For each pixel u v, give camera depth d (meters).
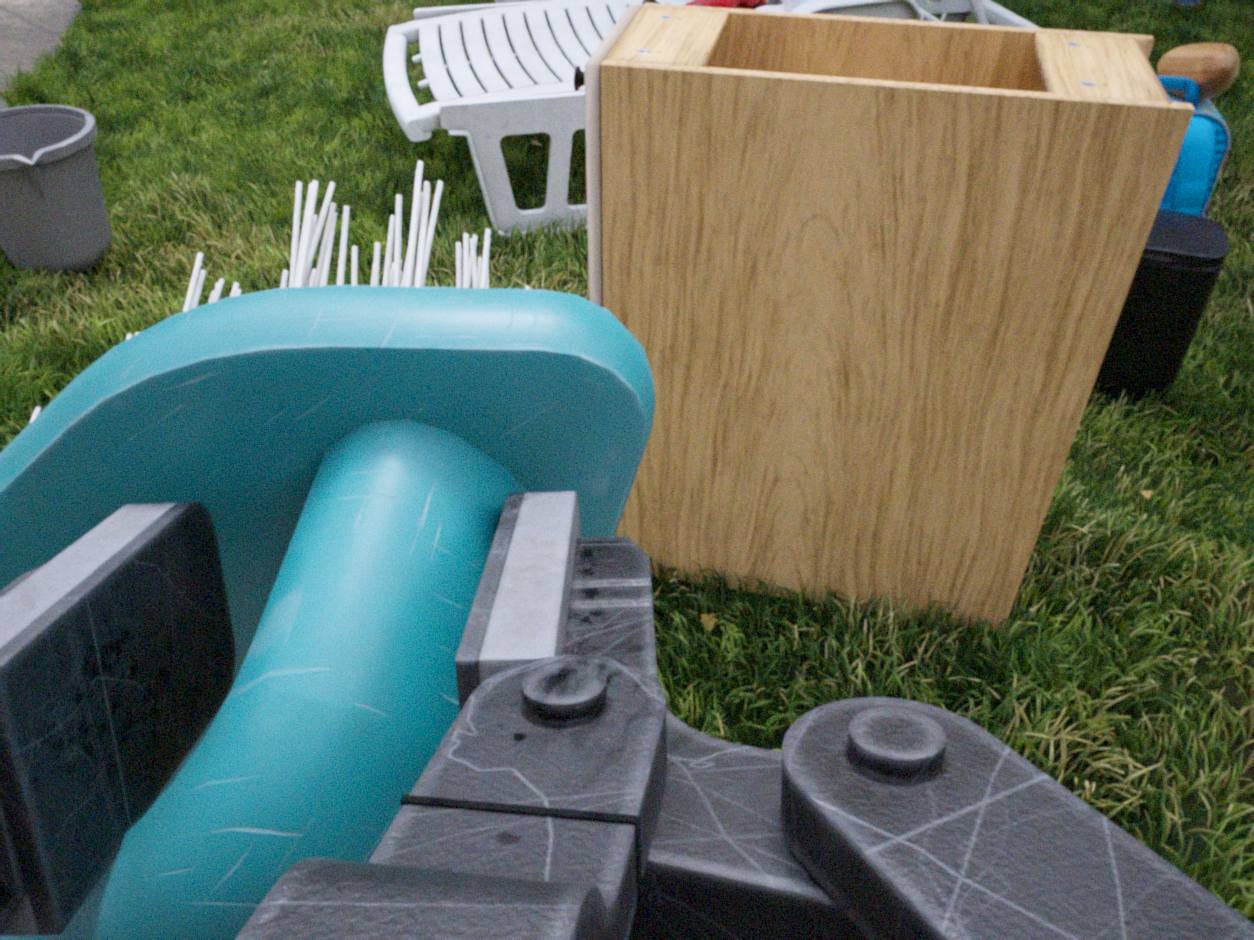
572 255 2.222
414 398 0.098
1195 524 1.556
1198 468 1.660
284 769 0.081
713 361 1.212
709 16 1.146
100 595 0.082
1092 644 1.333
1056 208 1.009
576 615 0.082
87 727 0.080
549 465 0.106
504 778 0.053
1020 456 1.201
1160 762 1.187
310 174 2.549
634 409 0.102
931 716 0.058
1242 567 1.439
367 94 2.928
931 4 2.832
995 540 1.289
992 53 1.124
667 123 1.042
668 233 1.120
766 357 1.192
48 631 0.075
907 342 1.139
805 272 1.113
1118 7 3.594
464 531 0.098
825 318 1.143
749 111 1.015
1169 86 1.778
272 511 0.109
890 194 1.037
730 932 0.054
